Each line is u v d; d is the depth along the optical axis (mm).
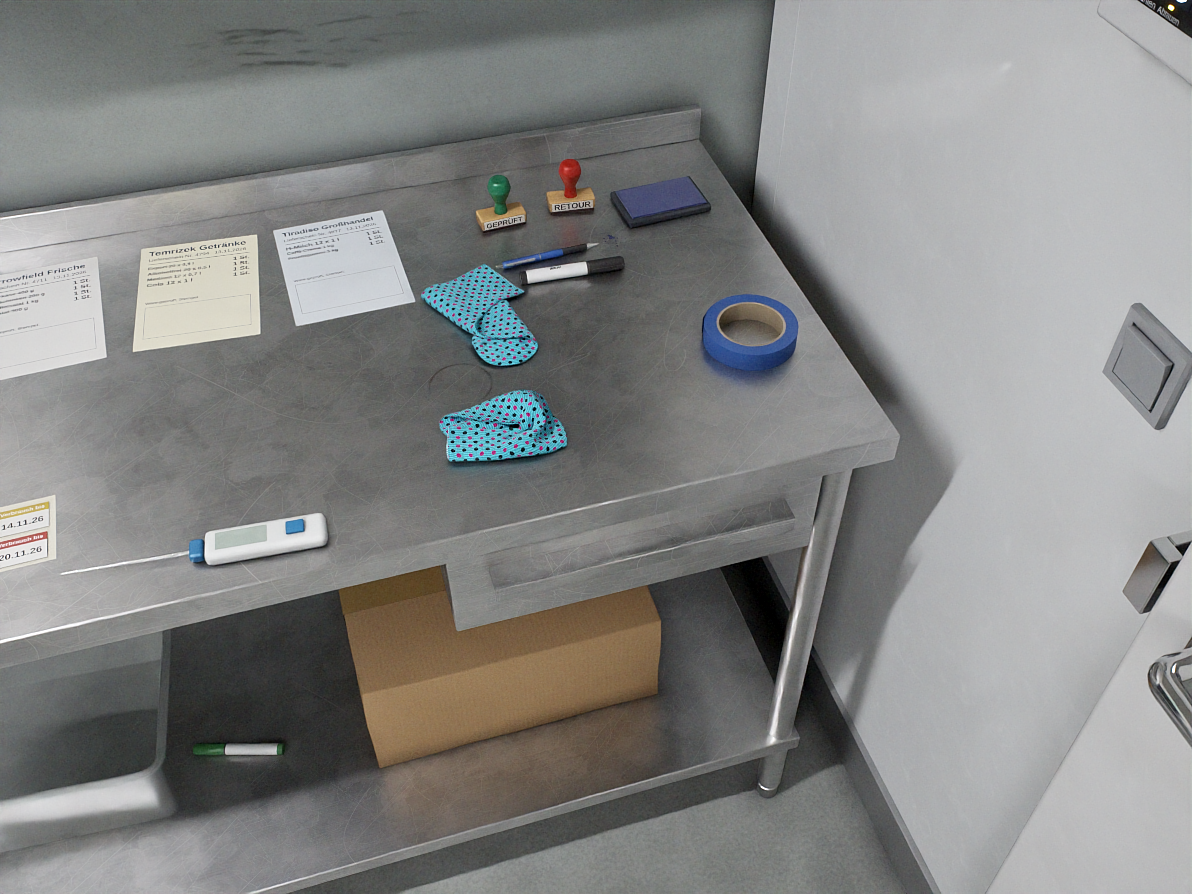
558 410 1279
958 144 1219
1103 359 1063
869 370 1542
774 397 1293
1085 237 1051
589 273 1444
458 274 1453
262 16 1405
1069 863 1139
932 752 1610
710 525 1273
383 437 1250
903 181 1348
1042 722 1306
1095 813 1074
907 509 1521
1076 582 1181
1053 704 1275
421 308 1406
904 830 1753
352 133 1547
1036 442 1196
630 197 1549
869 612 1719
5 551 1139
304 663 1848
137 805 1680
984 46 1139
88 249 1491
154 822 1661
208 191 1508
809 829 1859
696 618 1906
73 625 1080
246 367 1331
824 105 1505
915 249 1354
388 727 1645
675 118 1639
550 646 1631
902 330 1428
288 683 1822
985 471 1308
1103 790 1052
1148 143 949
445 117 1571
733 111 1701
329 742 1749
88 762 1728
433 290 1408
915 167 1315
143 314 1398
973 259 1238
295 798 1685
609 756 1730
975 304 1253
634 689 1774
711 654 1857
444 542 1151
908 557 1549
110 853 1630
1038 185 1102
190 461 1226
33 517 1170
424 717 1653
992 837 1489
